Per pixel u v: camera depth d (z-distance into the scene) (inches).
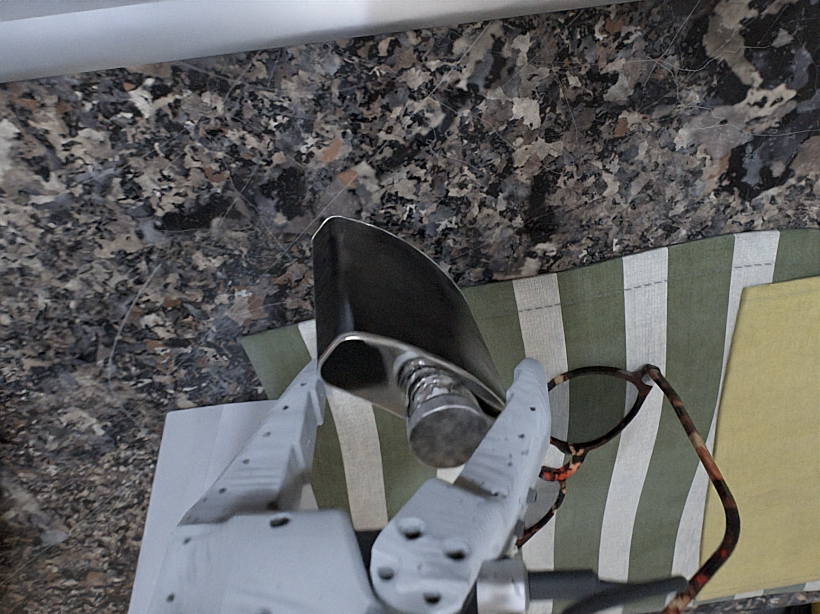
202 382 11.90
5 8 8.18
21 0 8.15
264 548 5.38
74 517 13.61
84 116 9.09
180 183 9.75
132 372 11.64
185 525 5.97
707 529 15.52
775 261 11.32
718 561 8.85
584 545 15.52
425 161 9.89
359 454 13.11
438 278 10.15
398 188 10.10
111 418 12.19
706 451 10.38
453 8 8.57
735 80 9.60
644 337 12.05
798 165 10.47
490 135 9.75
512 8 8.65
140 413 12.19
